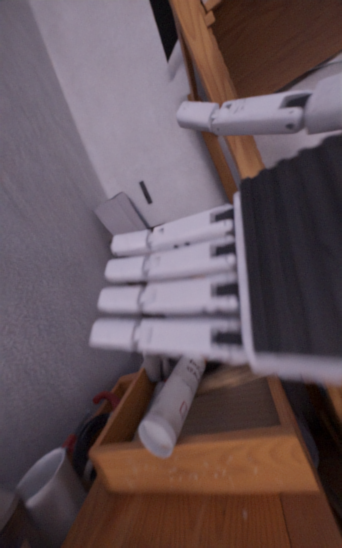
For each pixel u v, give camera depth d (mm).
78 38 958
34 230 572
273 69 627
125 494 276
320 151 65
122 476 272
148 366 462
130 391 394
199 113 123
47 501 270
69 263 644
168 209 1002
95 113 1009
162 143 948
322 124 84
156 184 994
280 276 59
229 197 864
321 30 558
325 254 53
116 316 759
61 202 720
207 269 94
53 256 598
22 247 519
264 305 59
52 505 272
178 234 107
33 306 485
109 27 912
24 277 493
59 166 794
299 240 58
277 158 834
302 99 89
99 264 784
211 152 849
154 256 111
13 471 345
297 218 61
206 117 121
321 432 970
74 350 541
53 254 601
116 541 231
